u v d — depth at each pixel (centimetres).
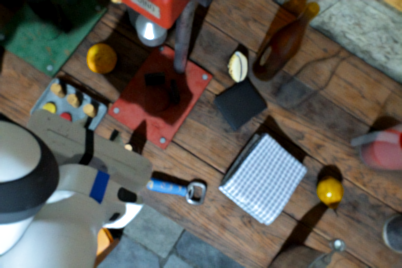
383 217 75.8
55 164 26.7
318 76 80.1
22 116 69.0
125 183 43.9
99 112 71.0
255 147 66.9
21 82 70.3
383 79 82.4
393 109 81.3
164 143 70.8
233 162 73.4
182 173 71.4
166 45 76.3
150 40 40.2
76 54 73.0
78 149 42.2
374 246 74.3
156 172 70.7
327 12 76.2
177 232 151.6
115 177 43.0
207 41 77.9
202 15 78.9
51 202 32.7
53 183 25.6
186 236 151.9
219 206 71.2
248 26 80.0
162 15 30.8
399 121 80.9
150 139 70.5
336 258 72.6
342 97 80.0
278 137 75.9
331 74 80.7
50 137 40.5
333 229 73.7
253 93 75.1
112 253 146.2
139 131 70.5
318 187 71.5
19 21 71.3
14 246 28.5
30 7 69.2
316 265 57.5
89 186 35.6
